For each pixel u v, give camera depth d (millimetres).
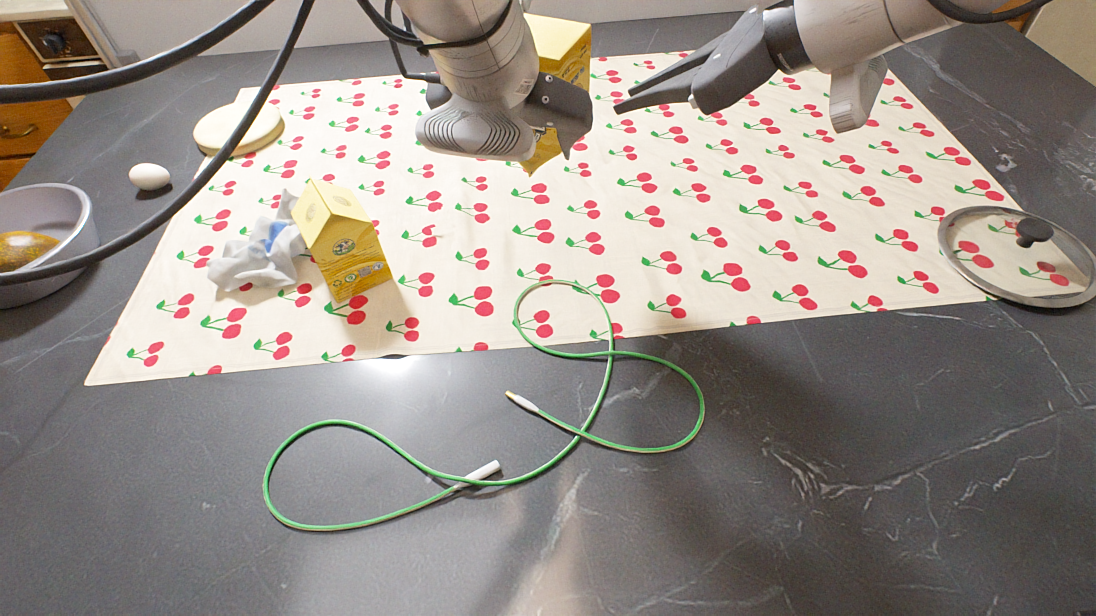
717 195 856
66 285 793
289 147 990
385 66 1170
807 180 869
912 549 520
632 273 759
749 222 814
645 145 947
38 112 1479
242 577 530
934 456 576
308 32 1221
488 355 683
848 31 370
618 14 1248
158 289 779
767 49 414
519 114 483
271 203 891
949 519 536
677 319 705
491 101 416
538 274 765
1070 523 529
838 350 665
